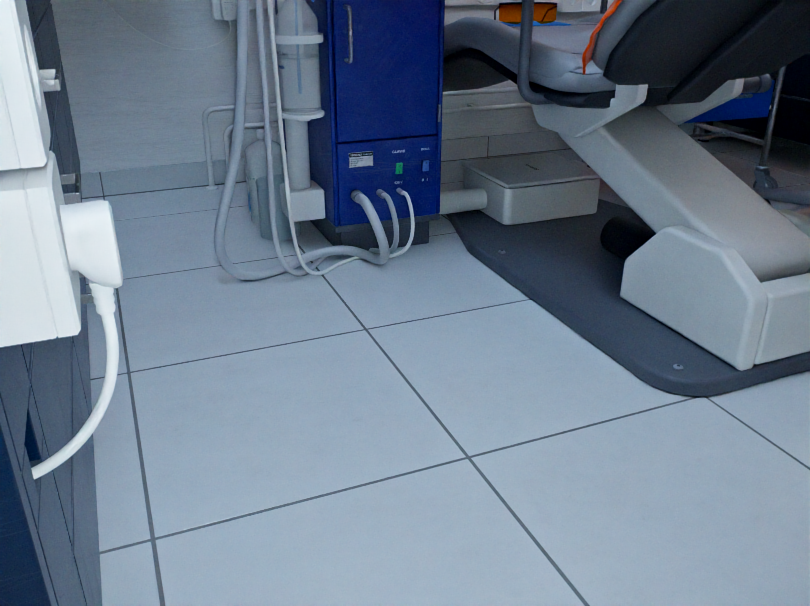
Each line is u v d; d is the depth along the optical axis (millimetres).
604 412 1197
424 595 850
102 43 2112
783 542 929
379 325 1479
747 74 1464
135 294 1610
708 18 1208
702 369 1258
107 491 1012
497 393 1249
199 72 2245
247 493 1011
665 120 1641
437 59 1693
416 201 1820
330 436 1134
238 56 1503
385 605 836
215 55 2244
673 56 1307
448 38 1901
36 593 401
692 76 1382
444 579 872
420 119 1735
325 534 940
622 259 1722
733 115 2130
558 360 1353
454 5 2475
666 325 1403
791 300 1232
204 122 2261
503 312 1537
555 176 1955
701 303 1304
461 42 1827
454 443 1119
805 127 2504
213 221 2061
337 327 1470
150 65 2184
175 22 2164
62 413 626
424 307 1557
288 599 843
